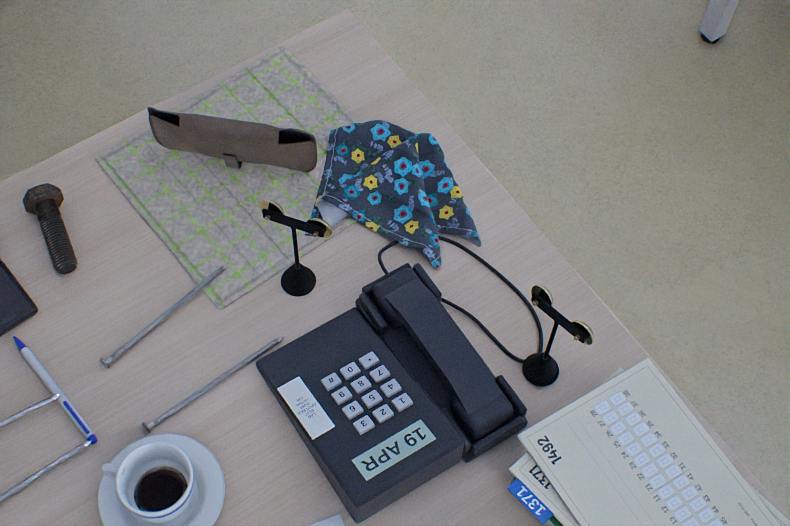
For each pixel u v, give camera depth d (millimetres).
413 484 1039
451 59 2266
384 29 2301
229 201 1209
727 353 1960
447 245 1192
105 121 2170
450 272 1176
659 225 2085
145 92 2207
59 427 1082
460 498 1057
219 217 1199
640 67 2268
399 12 2324
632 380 1048
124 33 2279
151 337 1131
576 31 2310
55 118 2171
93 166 1230
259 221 1198
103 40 2268
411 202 1198
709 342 1969
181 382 1108
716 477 1004
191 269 1167
